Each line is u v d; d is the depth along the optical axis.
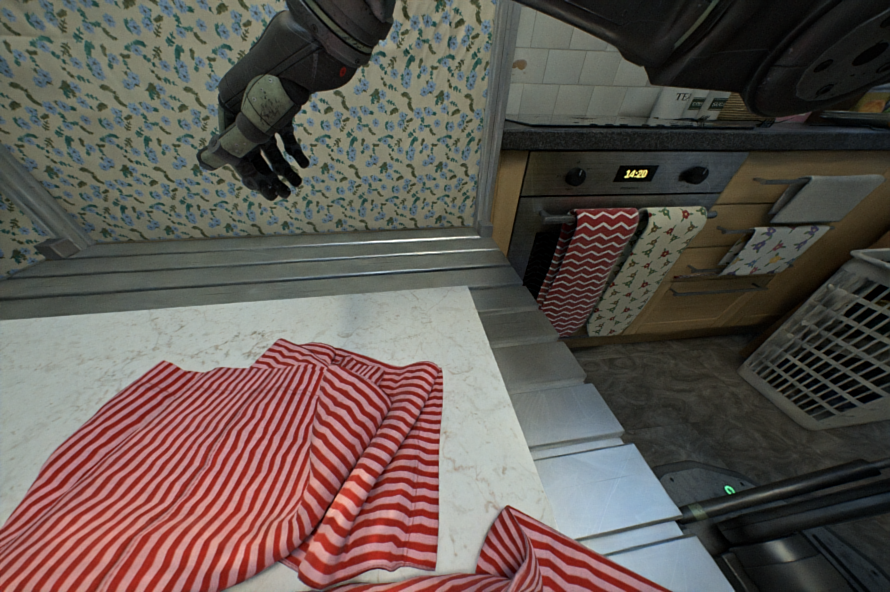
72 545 0.129
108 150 0.400
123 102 0.368
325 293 0.373
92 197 0.435
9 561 0.123
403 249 0.485
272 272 0.414
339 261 0.445
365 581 0.151
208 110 0.387
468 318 0.334
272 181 0.262
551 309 0.786
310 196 0.486
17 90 0.346
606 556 0.162
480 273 0.423
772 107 0.180
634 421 0.926
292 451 0.195
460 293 0.377
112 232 0.475
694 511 0.486
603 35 0.161
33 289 0.368
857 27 0.137
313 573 0.132
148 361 0.272
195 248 0.474
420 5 0.352
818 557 0.404
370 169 0.472
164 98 0.372
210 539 0.142
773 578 0.408
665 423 0.923
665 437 0.884
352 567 0.146
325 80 0.182
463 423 0.226
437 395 0.240
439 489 0.187
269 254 0.461
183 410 0.207
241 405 0.211
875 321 0.800
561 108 1.024
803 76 0.159
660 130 0.559
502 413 0.234
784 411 0.959
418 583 0.142
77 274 0.405
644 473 0.199
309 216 0.510
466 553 0.161
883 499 0.386
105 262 0.429
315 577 0.131
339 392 0.200
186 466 0.174
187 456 0.179
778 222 0.723
